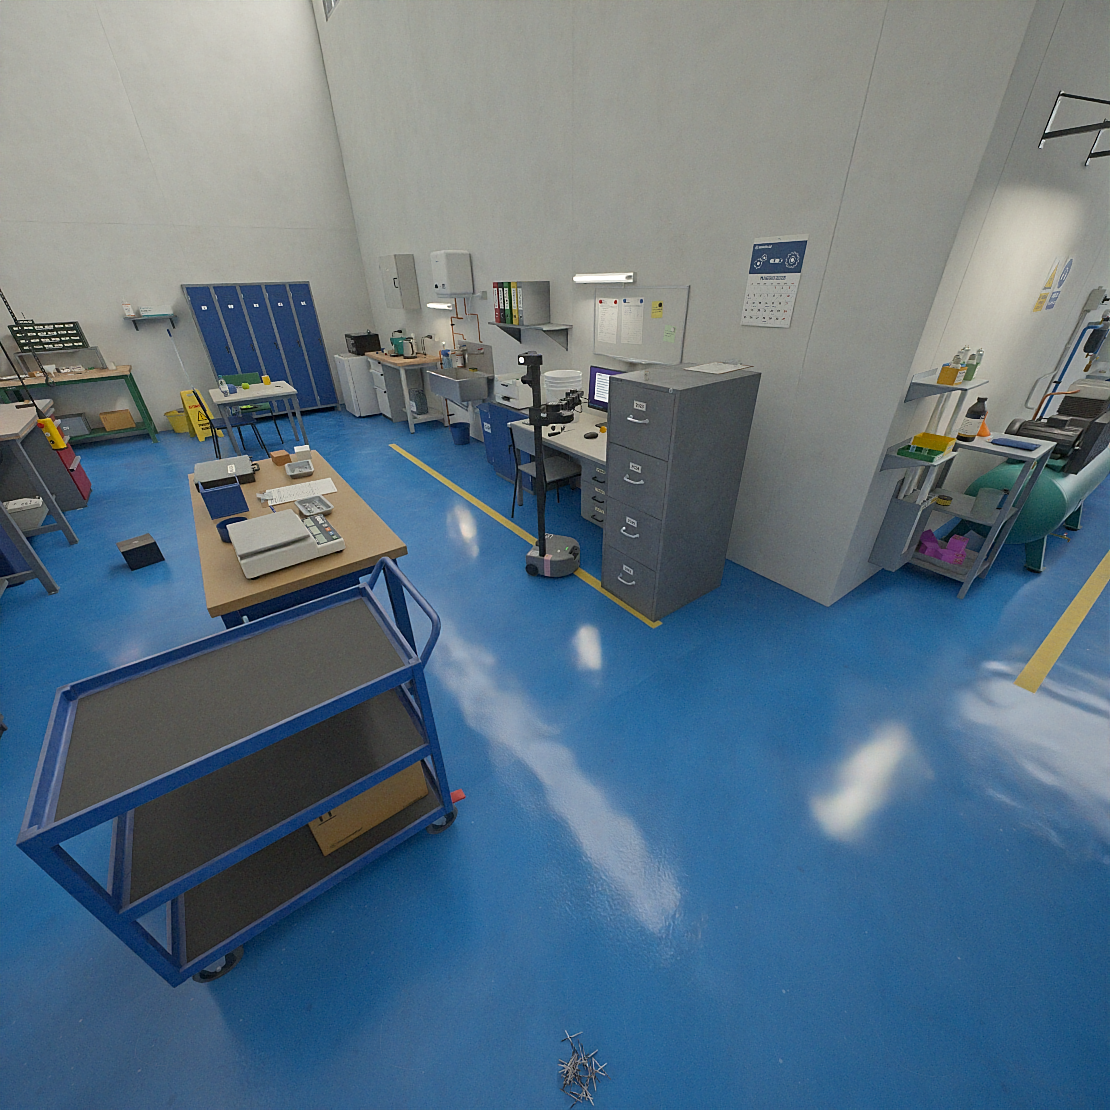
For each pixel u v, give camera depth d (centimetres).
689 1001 132.2
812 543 279.7
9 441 337.5
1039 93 182.6
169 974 122.3
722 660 247.9
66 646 270.7
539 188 370.7
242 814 130.9
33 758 206.3
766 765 194.6
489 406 452.2
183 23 538.7
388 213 603.6
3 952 145.9
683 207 279.1
